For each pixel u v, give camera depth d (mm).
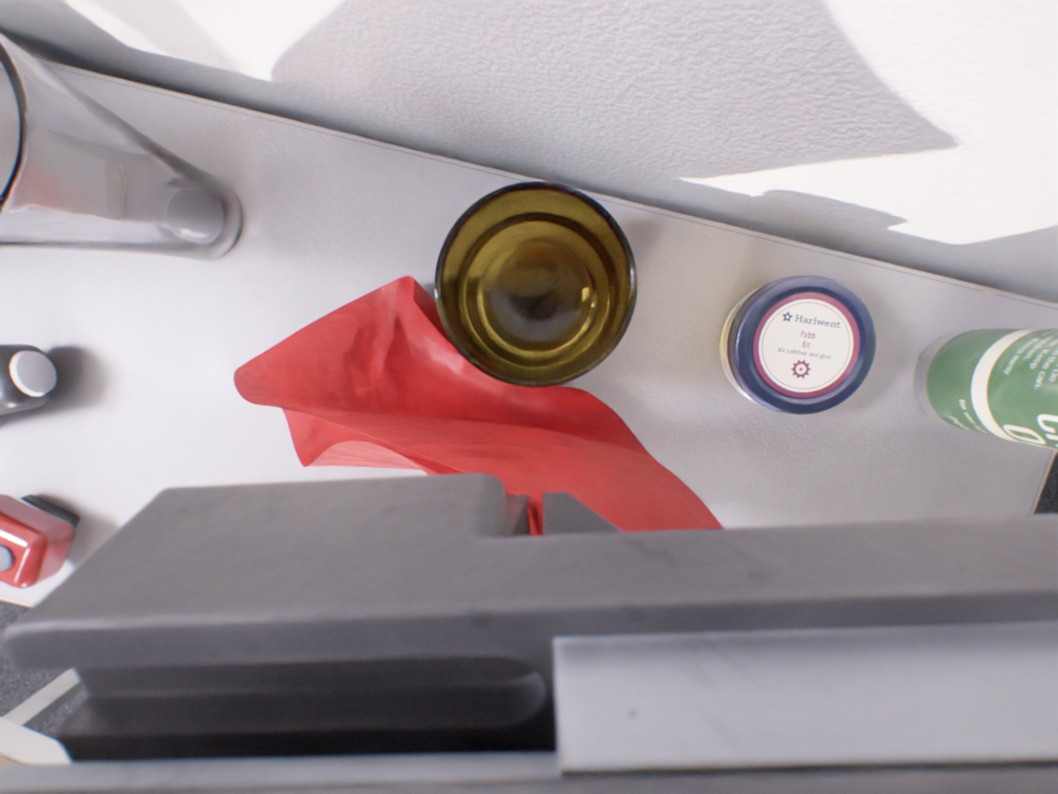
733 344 268
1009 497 296
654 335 293
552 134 268
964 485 296
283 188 292
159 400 307
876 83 163
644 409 298
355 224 292
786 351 265
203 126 289
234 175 292
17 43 332
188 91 347
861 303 261
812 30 146
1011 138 174
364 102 288
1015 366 230
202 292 299
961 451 294
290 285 297
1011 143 177
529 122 260
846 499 299
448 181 288
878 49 147
